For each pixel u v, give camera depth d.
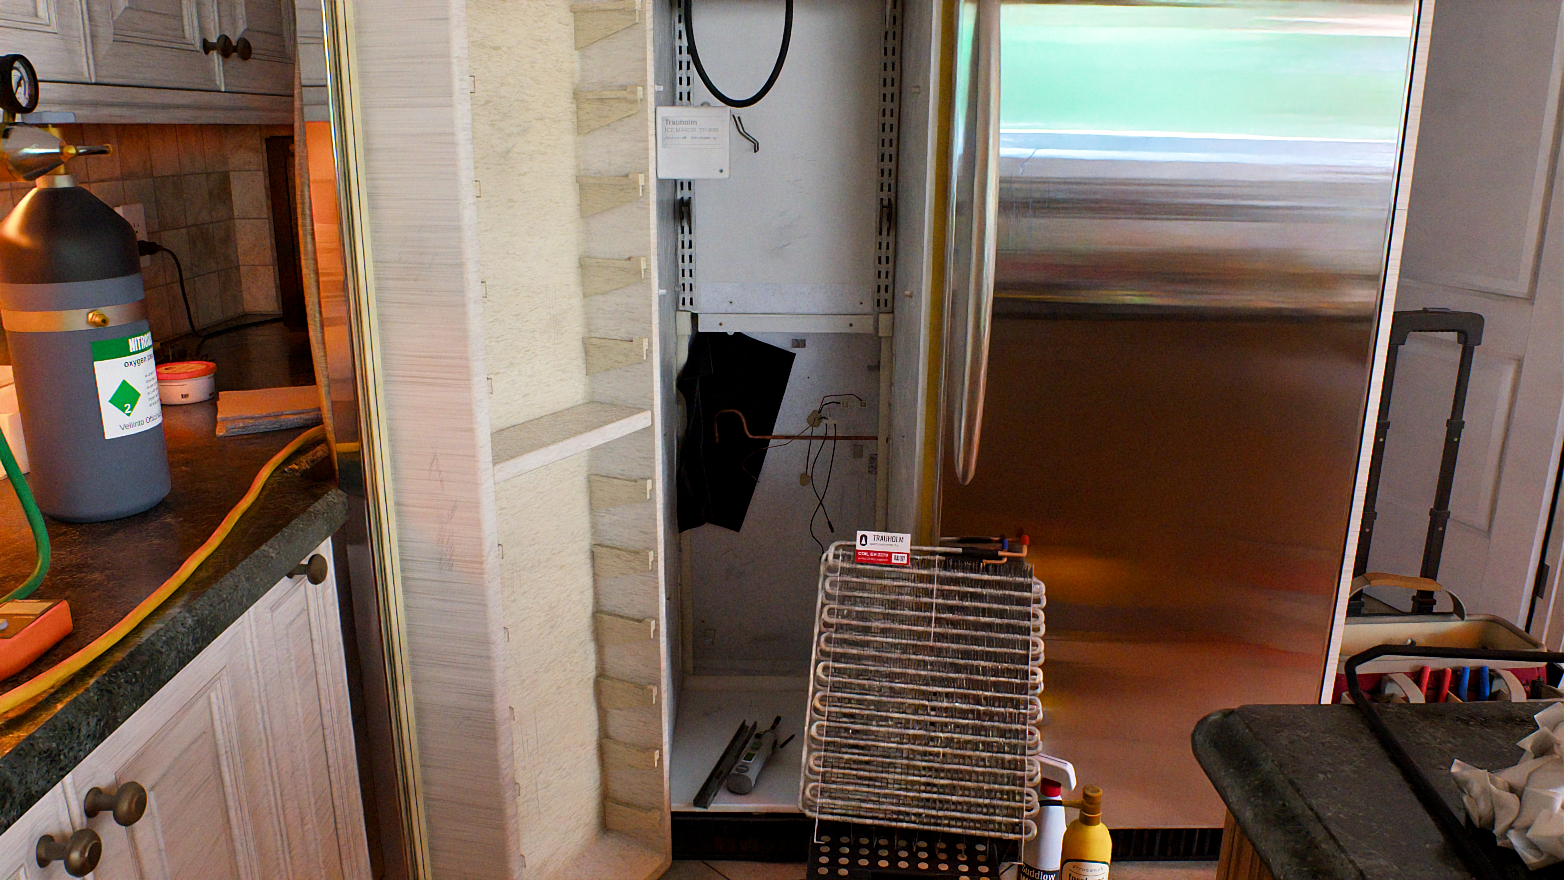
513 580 1.523
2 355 1.633
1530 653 0.777
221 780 1.035
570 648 1.658
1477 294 2.771
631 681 1.711
